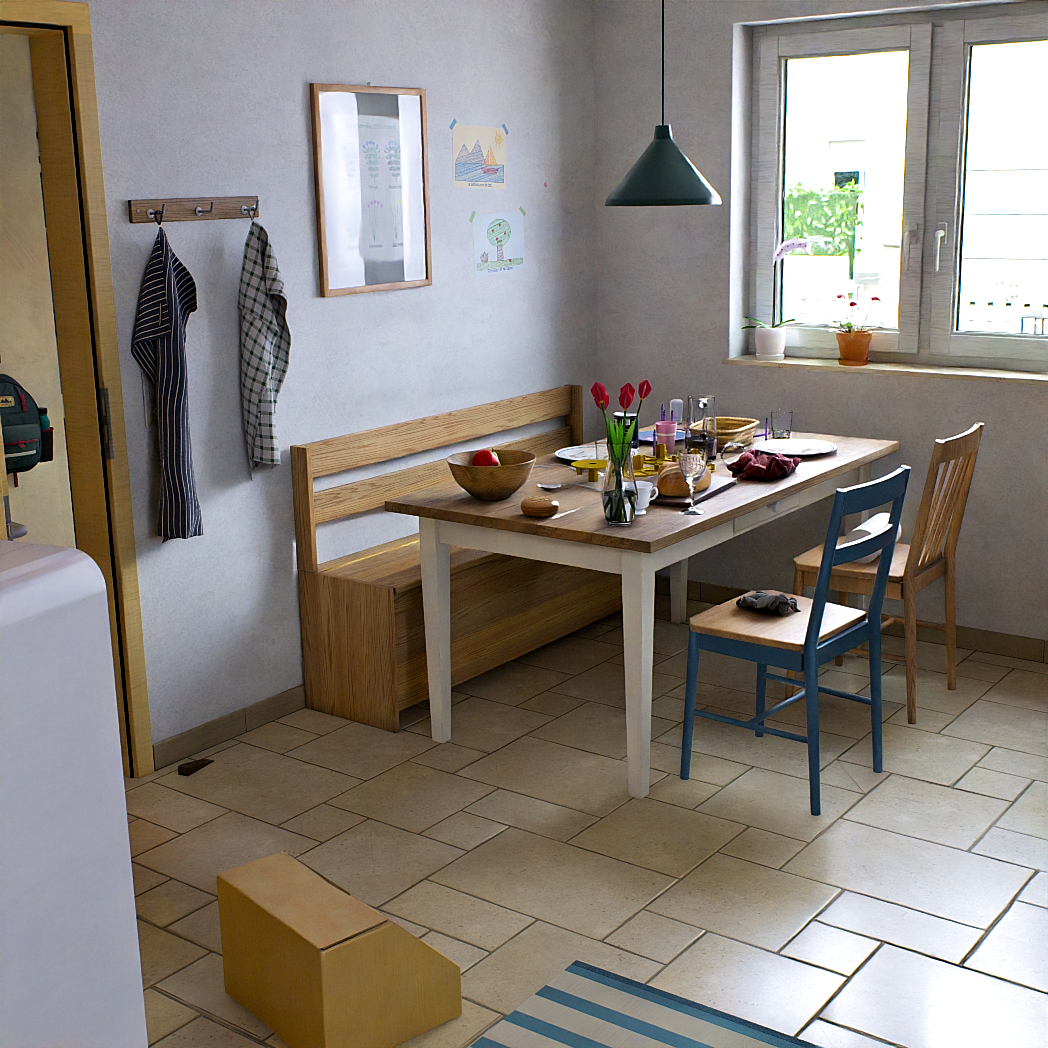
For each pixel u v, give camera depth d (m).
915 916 3.230
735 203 5.252
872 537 3.694
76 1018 2.211
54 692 2.110
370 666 4.371
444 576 4.172
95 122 3.693
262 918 2.793
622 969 3.041
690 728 3.948
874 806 3.793
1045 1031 2.791
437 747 4.252
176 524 3.912
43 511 5.824
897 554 4.518
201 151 3.999
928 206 4.943
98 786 2.216
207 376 4.114
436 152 4.795
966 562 4.957
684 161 4.202
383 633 4.309
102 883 2.242
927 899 3.304
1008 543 4.854
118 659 3.997
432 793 3.934
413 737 4.333
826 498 5.230
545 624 4.993
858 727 4.331
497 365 5.205
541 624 4.973
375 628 4.326
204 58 3.968
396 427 4.728
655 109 5.338
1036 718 4.371
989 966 3.021
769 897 3.330
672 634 5.245
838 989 2.952
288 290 4.328
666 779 3.991
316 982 2.661
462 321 5.013
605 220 5.565
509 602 4.804
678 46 5.231
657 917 3.251
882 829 3.663
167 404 3.869
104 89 3.719
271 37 4.154
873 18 4.929
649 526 3.742
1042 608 4.827
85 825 2.195
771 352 5.254
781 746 4.202
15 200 5.551
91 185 3.706
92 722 2.192
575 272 5.530
